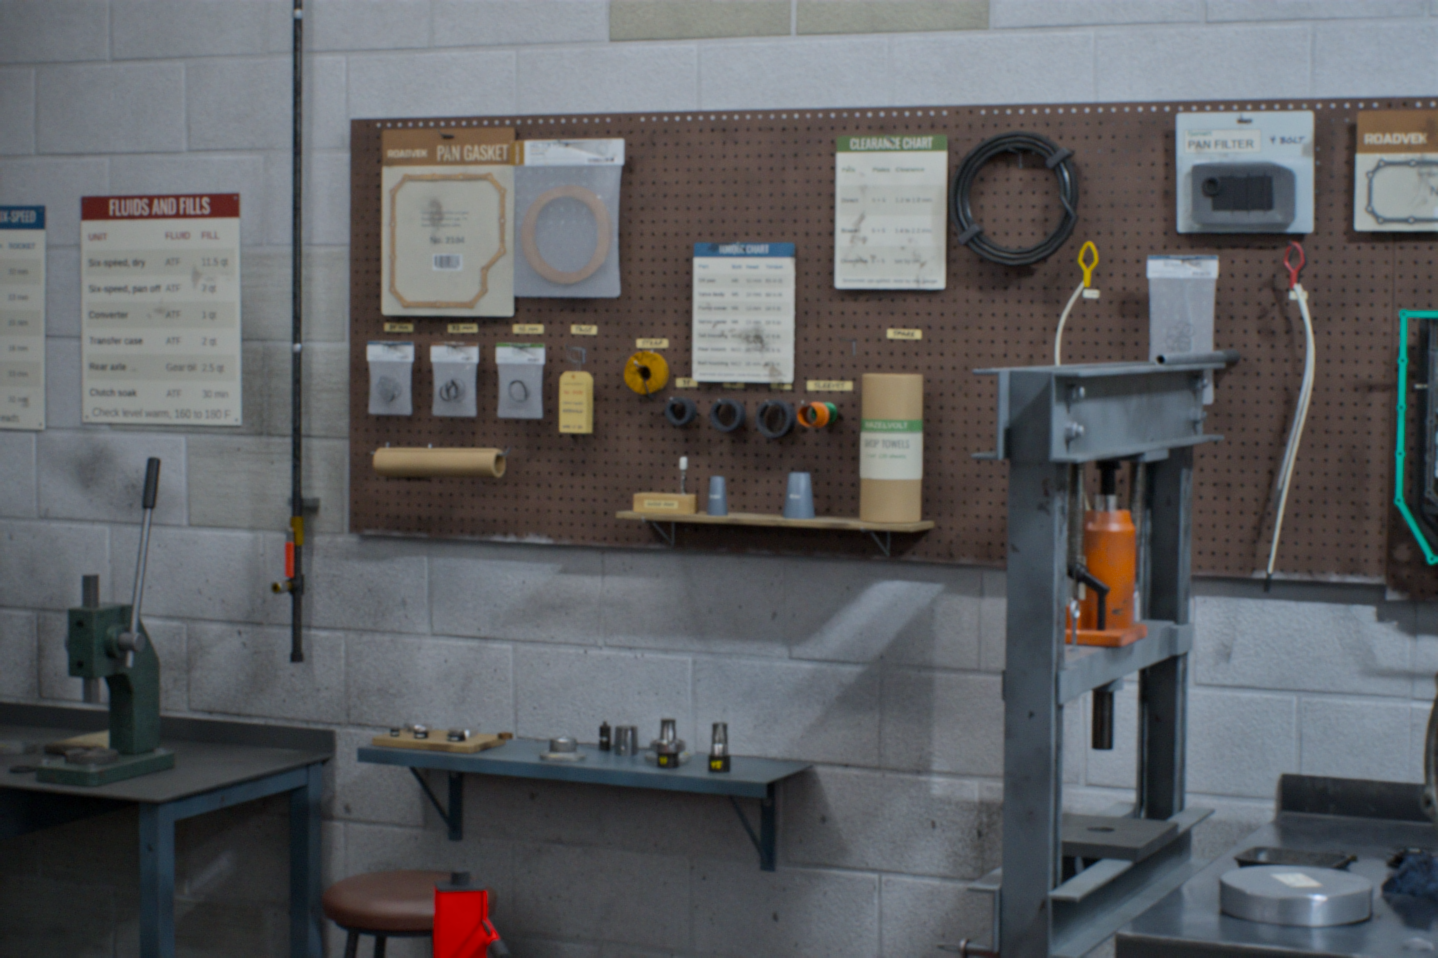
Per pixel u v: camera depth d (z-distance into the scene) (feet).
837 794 17.932
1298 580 16.640
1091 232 16.943
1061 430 13.676
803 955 18.086
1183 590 15.988
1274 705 16.729
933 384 17.412
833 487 17.725
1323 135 16.332
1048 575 13.737
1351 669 16.527
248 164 19.531
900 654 17.702
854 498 17.669
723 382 18.001
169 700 20.042
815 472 17.770
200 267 19.726
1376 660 16.463
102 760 18.174
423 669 19.156
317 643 19.499
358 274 19.090
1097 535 14.824
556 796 18.776
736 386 17.965
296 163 19.158
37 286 20.324
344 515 19.365
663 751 17.692
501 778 18.944
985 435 17.289
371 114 19.102
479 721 18.994
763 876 18.174
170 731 20.008
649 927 18.540
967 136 17.238
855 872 17.917
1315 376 16.424
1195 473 16.753
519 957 18.958
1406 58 16.210
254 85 19.484
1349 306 16.321
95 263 20.100
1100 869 14.378
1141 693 16.097
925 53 17.430
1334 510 16.418
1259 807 16.799
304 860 19.342
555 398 18.512
